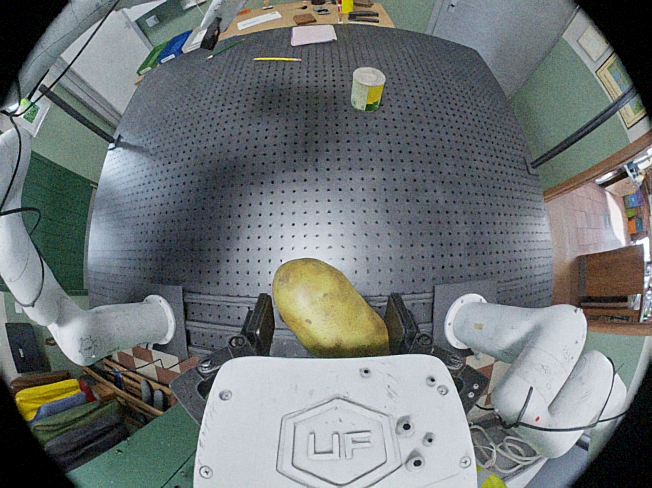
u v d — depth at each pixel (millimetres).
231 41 609
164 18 570
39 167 530
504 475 368
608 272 745
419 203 484
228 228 496
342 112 525
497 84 544
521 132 509
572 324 127
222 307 467
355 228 481
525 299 437
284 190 499
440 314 423
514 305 420
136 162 539
